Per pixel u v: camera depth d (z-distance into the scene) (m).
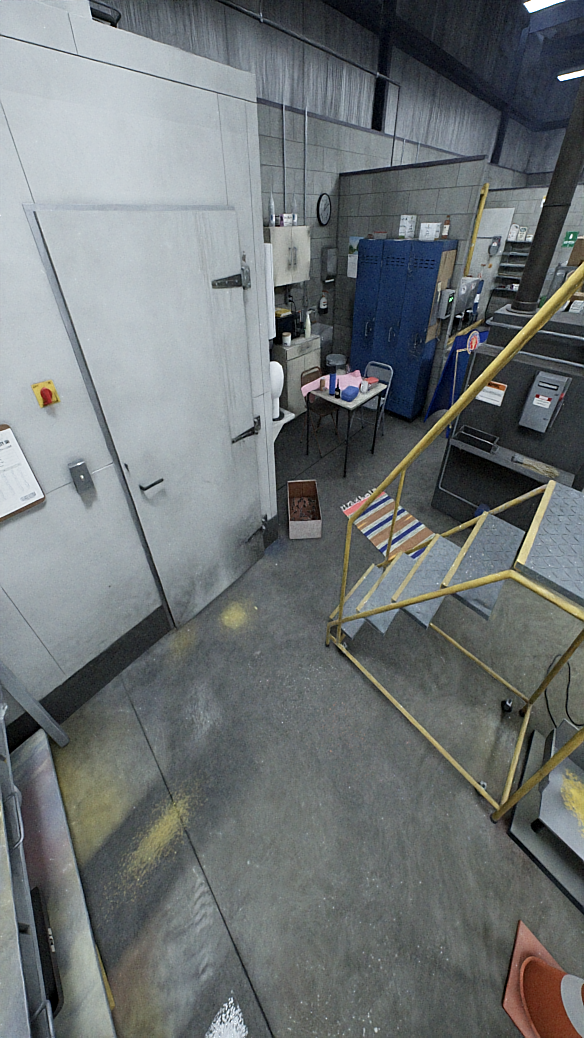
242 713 1.955
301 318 4.588
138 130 1.263
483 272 8.549
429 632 2.316
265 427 2.383
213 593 2.507
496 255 8.221
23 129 1.047
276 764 1.770
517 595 2.529
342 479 3.686
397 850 1.522
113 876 1.476
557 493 1.297
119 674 2.138
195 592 2.348
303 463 3.940
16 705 1.687
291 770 1.749
